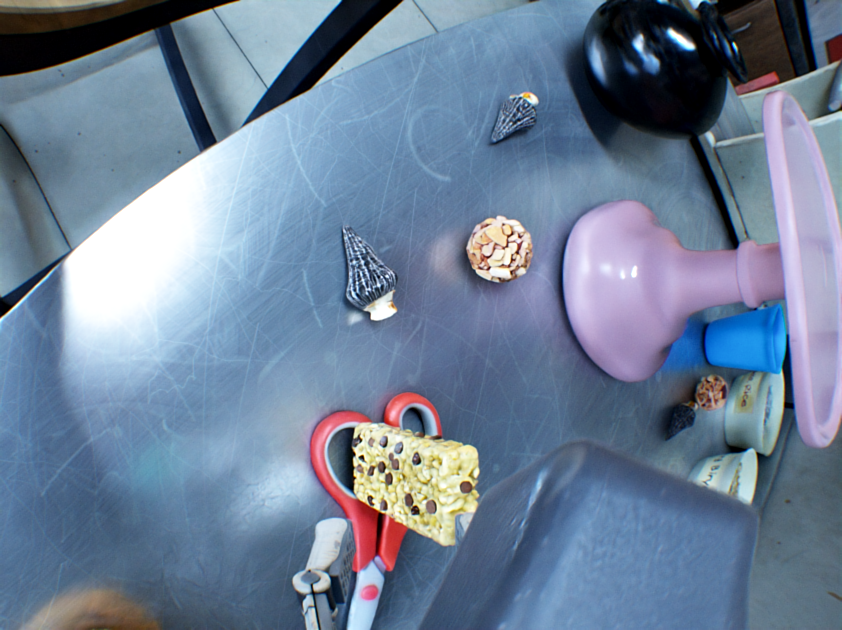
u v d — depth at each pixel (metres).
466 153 0.325
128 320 0.211
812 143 0.264
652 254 0.337
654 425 0.425
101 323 0.203
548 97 0.376
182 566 0.210
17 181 0.785
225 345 0.237
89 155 0.888
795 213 0.192
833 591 0.358
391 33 1.337
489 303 0.326
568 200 0.376
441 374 0.303
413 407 0.279
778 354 0.439
